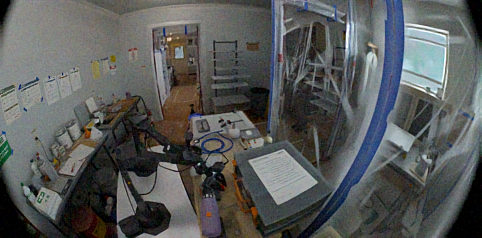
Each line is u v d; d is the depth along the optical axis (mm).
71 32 799
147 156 419
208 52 2916
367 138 385
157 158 458
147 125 657
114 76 2133
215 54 2976
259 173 584
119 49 2246
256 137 1158
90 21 1154
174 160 517
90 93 1364
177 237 412
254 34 3077
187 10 2475
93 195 747
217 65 3069
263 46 3238
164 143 633
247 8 2802
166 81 4480
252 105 3259
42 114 429
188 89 5570
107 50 1812
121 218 407
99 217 574
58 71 682
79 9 820
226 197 629
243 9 2799
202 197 418
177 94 4962
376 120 349
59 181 323
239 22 2887
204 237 408
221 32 2853
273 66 1029
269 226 374
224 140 1122
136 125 621
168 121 3030
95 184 936
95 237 366
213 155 948
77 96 1060
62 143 600
